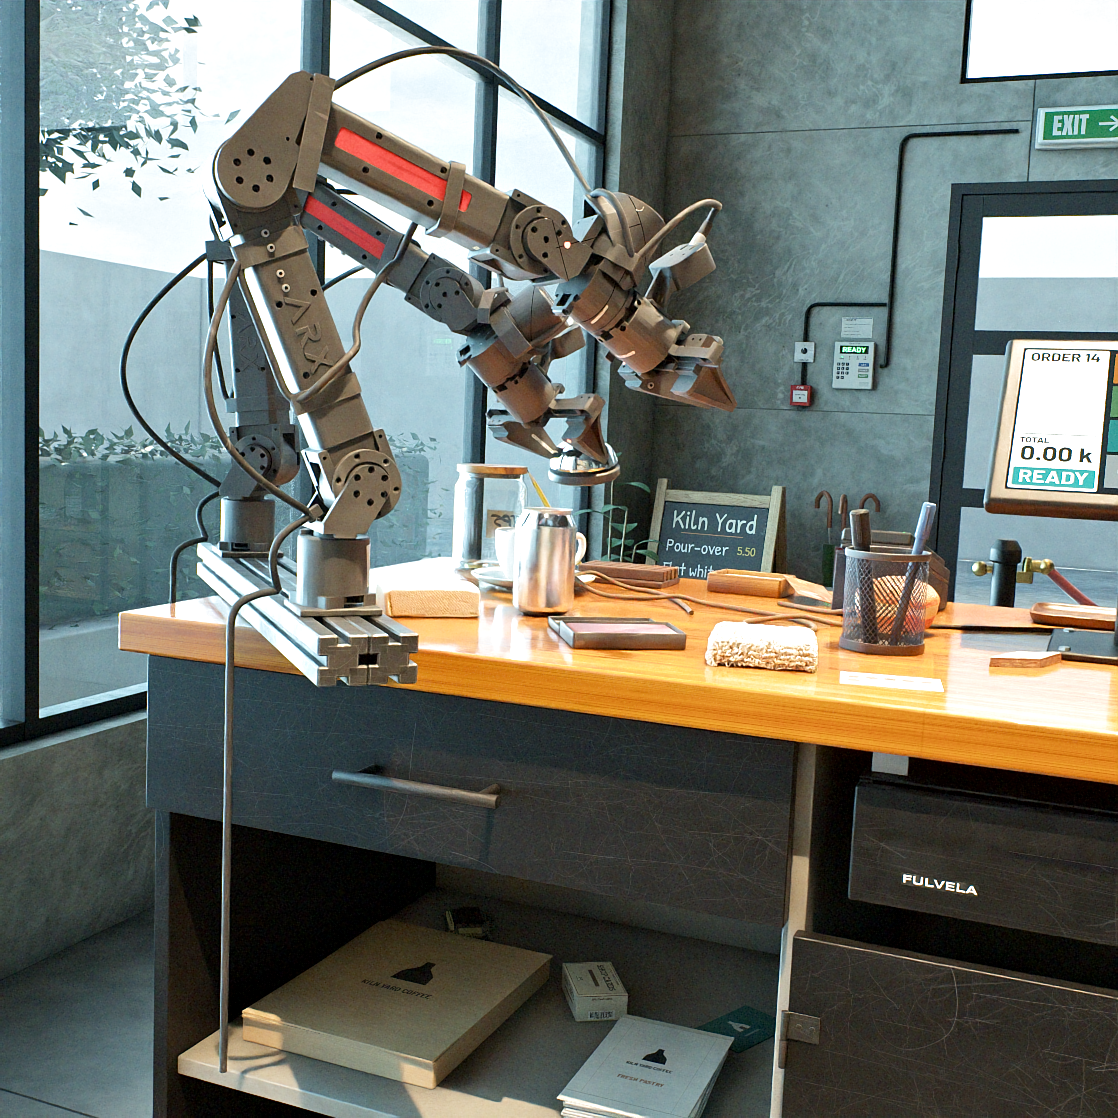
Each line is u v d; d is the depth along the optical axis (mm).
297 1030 1439
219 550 1502
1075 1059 1032
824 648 1292
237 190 1023
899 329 5619
